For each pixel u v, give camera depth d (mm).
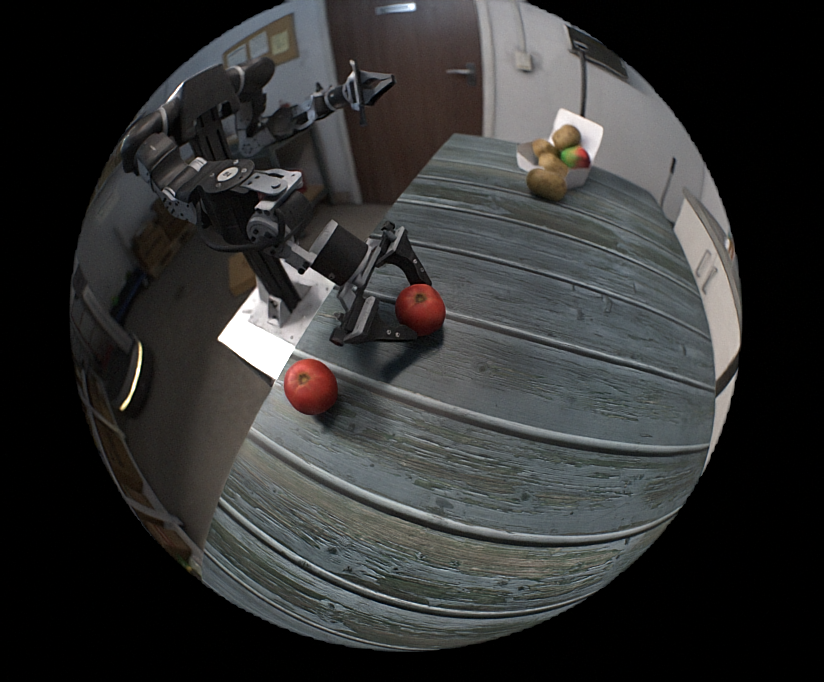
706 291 438
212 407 1116
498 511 223
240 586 140
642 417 246
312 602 151
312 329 381
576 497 212
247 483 252
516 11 430
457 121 1243
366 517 233
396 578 184
